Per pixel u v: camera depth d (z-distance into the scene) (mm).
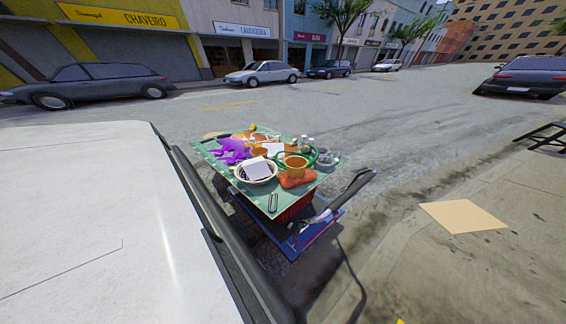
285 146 953
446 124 3022
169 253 323
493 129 2780
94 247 319
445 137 2523
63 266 283
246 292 364
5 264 280
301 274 930
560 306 796
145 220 386
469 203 1361
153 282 276
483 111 3728
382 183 1604
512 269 937
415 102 4594
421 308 796
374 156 2055
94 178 507
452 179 1643
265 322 350
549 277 901
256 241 1104
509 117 3329
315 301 824
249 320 261
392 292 852
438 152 2121
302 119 3393
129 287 267
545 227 1166
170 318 239
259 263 610
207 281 298
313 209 1151
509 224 1191
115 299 252
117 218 384
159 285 273
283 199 591
